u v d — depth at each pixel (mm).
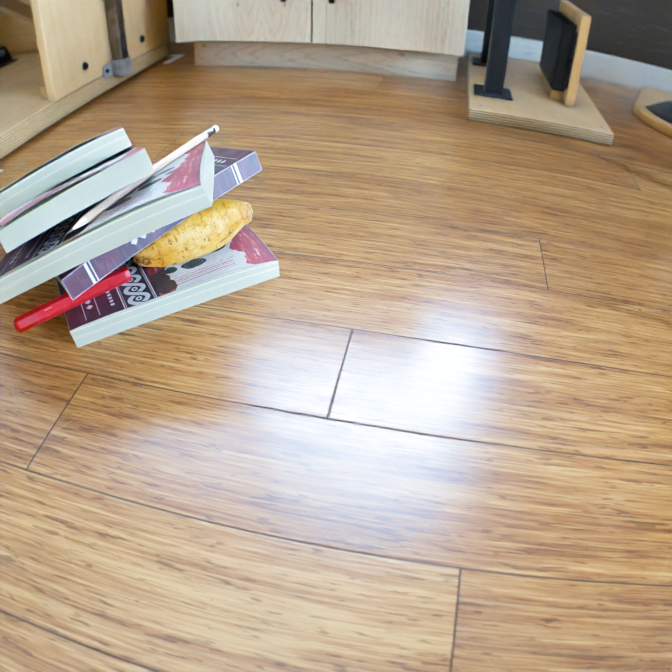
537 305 504
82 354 432
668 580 298
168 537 317
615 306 510
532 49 1201
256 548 316
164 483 346
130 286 469
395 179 688
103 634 265
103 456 358
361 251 558
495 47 872
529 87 1001
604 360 451
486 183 695
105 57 943
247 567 306
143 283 472
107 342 444
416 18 933
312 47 1068
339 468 363
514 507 343
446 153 763
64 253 380
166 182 396
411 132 819
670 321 497
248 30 997
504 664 265
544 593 297
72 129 834
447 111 910
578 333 476
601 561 312
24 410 383
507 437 387
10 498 324
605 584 299
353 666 265
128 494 337
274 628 279
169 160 446
